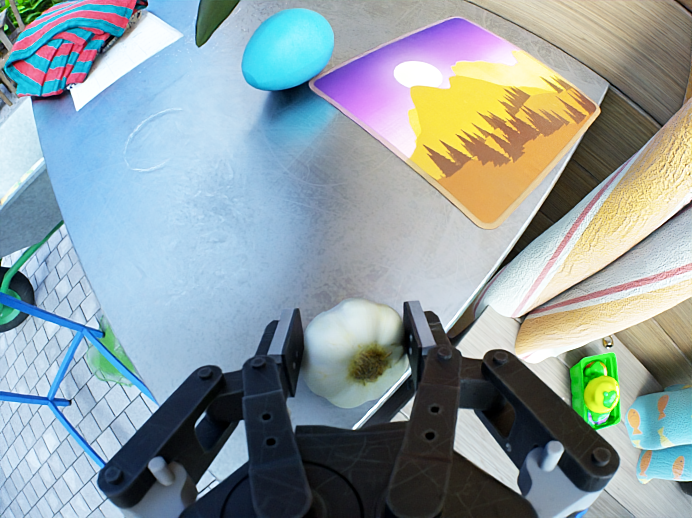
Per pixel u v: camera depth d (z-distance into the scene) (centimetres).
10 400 65.9
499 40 26.4
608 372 39.2
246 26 29.2
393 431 7.9
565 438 6.4
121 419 93.5
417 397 8.2
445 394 8.2
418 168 20.3
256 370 10.6
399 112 22.3
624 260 25.7
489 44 26.0
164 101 25.0
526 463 6.7
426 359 10.4
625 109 25.2
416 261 18.0
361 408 15.2
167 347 16.7
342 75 24.3
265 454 6.8
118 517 78.0
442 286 17.3
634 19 17.7
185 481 7.0
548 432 6.8
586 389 35.9
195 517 5.5
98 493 81.4
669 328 36.1
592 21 21.5
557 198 42.4
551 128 21.5
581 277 31.8
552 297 39.1
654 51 18.2
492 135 21.2
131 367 101.5
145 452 7.0
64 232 126.4
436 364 10.1
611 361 39.1
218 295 17.8
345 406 13.4
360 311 13.1
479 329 47.1
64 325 84.9
